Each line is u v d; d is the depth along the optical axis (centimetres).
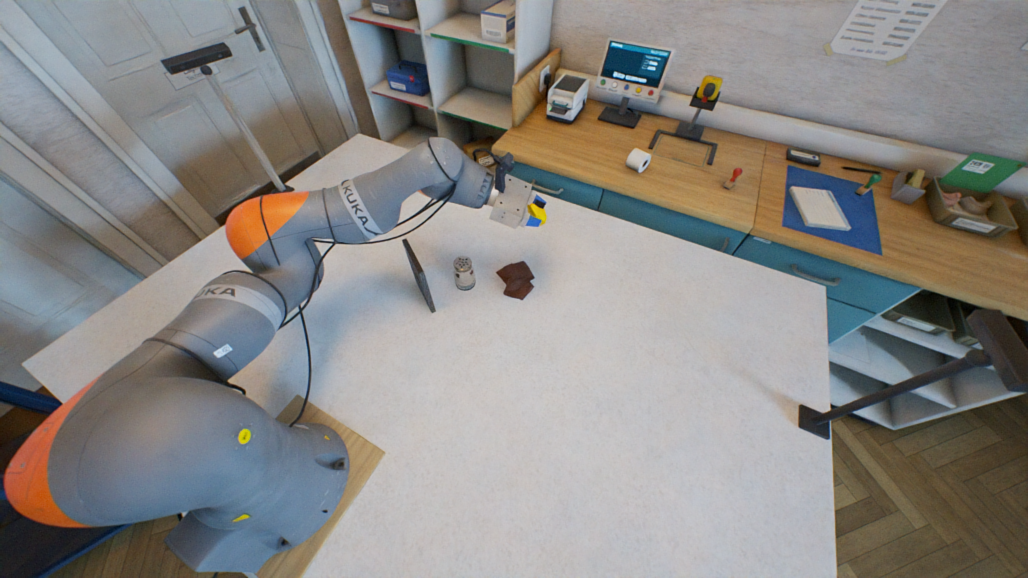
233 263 112.7
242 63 195.7
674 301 102.6
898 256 104.9
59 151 126.7
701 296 103.6
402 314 100.4
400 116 226.9
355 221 72.2
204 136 193.4
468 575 65.2
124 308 102.3
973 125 118.2
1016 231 111.0
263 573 64.8
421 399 85.4
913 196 117.0
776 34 125.8
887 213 116.5
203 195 203.5
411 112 234.5
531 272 108.1
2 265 148.0
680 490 73.4
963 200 117.3
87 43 145.7
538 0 139.0
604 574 65.2
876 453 153.1
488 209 127.9
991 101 112.6
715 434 80.1
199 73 180.5
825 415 77.2
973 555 131.6
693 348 93.3
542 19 148.0
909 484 145.9
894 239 109.2
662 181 127.8
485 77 190.1
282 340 95.5
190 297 104.5
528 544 68.0
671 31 139.7
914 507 140.9
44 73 115.8
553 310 100.9
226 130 201.3
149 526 138.6
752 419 82.1
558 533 69.0
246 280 60.3
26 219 148.6
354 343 94.8
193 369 52.0
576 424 81.6
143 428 39.1
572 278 108.1
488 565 66.1
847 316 121.5
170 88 173.1
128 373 45.4
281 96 220.7
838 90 128.3
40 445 38.2
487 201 79.7
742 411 83.2
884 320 122.4
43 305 163.3
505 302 102.8
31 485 36.8
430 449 78.5
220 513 51.0
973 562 130.3
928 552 132.2
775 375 88.6
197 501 42.6
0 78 110.5
